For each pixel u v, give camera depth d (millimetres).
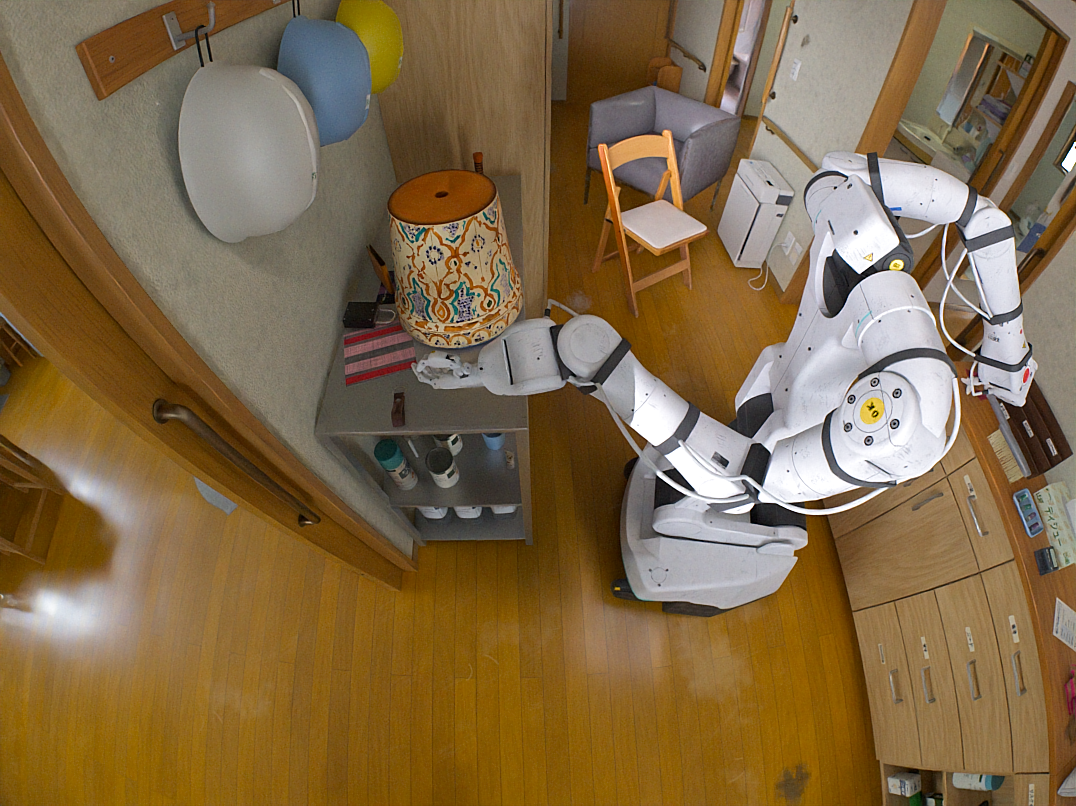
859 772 995
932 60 2303
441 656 1328
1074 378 650
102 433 1791
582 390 626
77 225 262
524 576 1492
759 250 2319
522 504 1167
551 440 1802
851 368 558
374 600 1430
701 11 2603
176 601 1356
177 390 485
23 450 1655
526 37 994
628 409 590
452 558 1527
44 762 785
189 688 1169
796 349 635
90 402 1909
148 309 375
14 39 126
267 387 653
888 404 357
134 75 281
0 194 192
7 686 926
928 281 2118
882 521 1205
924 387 336
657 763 1114
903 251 387
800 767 1048
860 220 395
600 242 2177
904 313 376
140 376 416
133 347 403
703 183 2350
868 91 1291
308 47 538
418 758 1127
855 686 1185
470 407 833
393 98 1120
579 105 3934
